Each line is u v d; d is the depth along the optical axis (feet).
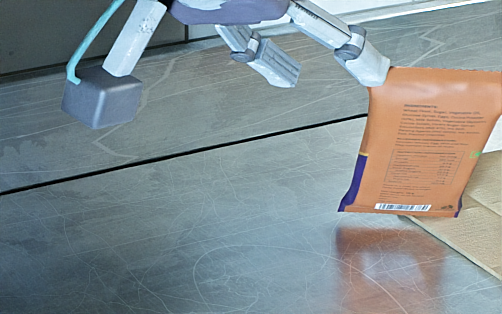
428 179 2.186
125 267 2.358
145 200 2.613
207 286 2.278
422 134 2.016
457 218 2.443
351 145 2.818
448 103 1.932
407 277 2.270
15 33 2.488
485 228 2.399
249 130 2.855
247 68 2.728
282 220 2.499
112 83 1.527
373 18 2.784
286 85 1.914
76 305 2.242
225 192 2.628
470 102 1.925
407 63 2.921
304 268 2.319
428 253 2.347
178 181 2.689
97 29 1.504
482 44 2.984
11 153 2.618
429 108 1.947
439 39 2.912
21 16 2.467
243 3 1.561
